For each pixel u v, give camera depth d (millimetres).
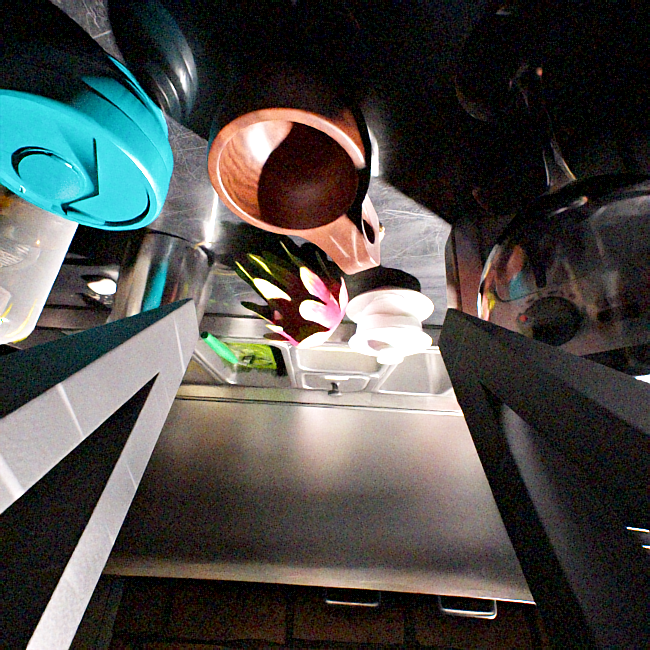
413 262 372
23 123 176
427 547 723
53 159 192
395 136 234
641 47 181
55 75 167
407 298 429
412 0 167
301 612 699
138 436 58
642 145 183
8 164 203
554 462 56
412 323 389
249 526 736
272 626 693
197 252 363
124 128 183
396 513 746
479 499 755
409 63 192
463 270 252
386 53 188
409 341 396
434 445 795
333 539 728
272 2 171
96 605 703
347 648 686
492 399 62
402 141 237
